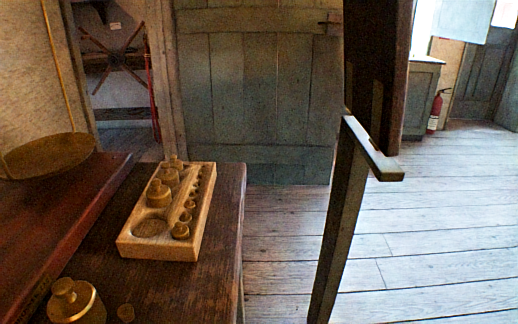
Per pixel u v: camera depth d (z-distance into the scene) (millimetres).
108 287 264
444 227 1522
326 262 785
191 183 389
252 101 1655
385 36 367
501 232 1456
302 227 1571
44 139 425
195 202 354
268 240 1484
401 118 391
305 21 1412
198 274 285
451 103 2663
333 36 1456
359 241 1460
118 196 402
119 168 423
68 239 289
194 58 1545
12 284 226
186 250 290
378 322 1045
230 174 459
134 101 2705
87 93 699
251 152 1796
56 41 575
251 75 1582
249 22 1428
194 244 291
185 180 396
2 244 269
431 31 2274
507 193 1795
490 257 1300
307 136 1746
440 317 1042
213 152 1808
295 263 1343
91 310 210
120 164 431
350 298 1155
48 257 259
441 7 2116
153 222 333
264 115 1693
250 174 1893
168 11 1449
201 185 385
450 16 2041
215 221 360
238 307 600
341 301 1144
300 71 1558
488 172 2055
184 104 1678
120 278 275
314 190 1884
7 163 361
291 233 1530
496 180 1949
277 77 1582
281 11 1394
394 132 402
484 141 2589
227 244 325
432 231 1499
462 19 1931
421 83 2253
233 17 1418
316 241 1472
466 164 2175
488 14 1704
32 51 505
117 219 357
